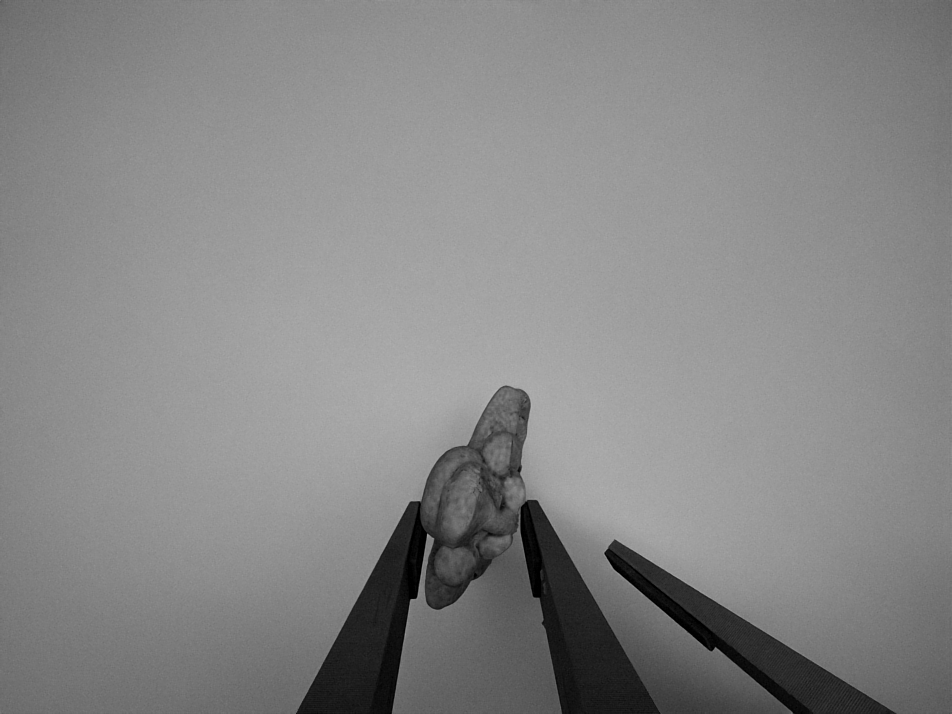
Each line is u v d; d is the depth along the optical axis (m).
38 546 0.270
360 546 0.266
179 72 0.359
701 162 0.327
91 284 0.314
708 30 0.357
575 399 0.285
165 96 0.353
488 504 0.126
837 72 0.344
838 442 0.275
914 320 0.293
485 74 0.351
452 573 0.129
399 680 0.248
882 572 0.256
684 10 0.363
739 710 0.241
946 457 0.271
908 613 0.250
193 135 0.343
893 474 0.269
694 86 0.344
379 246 0.316
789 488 0.268
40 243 0.323
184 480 0.278
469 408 0.285
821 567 0.257
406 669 0.249
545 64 0.352
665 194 0.321
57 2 0.381
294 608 0.258
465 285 0.307
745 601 0.254
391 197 0.325
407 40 0.362
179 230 0.323
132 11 0.377
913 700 0.240
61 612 0.261
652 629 0.251
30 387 0.296
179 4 0.377
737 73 0.346
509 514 0.137
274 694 0.248
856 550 0.259
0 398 0.294
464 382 0.290
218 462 0.280
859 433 0.276
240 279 0.312
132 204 0.329
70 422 0.289
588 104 0.342
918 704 0.239
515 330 0.298
